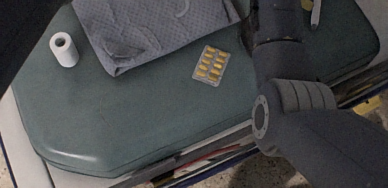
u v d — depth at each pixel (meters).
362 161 0.378
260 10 0.649
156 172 0.975
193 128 0.875
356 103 1.016
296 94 0.556
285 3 0.637
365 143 0.393
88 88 0.884
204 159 1.245
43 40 0.921
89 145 0.844
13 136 0.978
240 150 0.982
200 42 0.921
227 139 1.000
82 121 0.860
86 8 0.924
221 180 1.479
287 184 1.474
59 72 0.896
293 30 0.628
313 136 0.457
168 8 0.925
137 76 0.894
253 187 1.471
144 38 0.889
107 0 0.933
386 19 0.944
